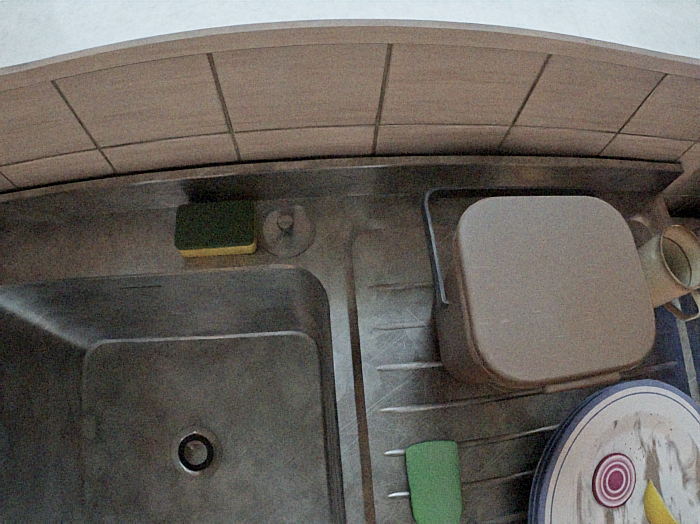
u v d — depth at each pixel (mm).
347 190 505
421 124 439
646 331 299
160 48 282
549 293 307
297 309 622
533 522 368
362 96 390
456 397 447
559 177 505
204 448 654
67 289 488
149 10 285
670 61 309
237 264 481
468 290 306
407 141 462
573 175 501
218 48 292
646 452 396
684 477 385
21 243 477
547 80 374
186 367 701
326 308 479
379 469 418
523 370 286
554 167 482
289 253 482
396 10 290
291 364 713
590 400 413
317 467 657
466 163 471
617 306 305
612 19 313
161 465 641
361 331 468
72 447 611
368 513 397
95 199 461
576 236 325
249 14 283
